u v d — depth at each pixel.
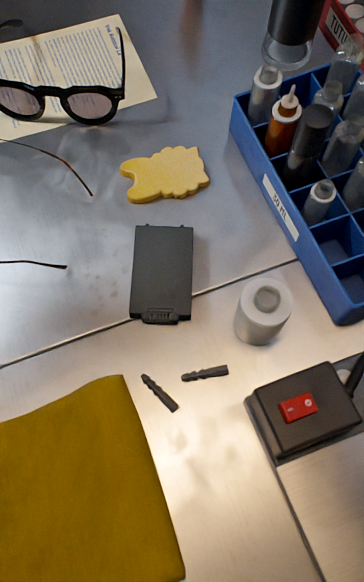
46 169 0.515
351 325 0.446
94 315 0.451
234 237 0.483
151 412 0.416
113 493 0.363
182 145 0.528
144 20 0.598
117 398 0.391
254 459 0.401
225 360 0.433
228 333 0.443
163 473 0.397
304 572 0.372
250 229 0.486
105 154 0.523
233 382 0.426
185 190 0.496
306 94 0.527
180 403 0.419
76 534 0.367
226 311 0.452
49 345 0.439
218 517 0.385
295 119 0.443
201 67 0.570
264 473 0.397
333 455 0.386
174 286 0.447
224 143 0.529
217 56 0.577
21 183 0.508
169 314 0.437
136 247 0.463
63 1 0.609
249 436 0.408
